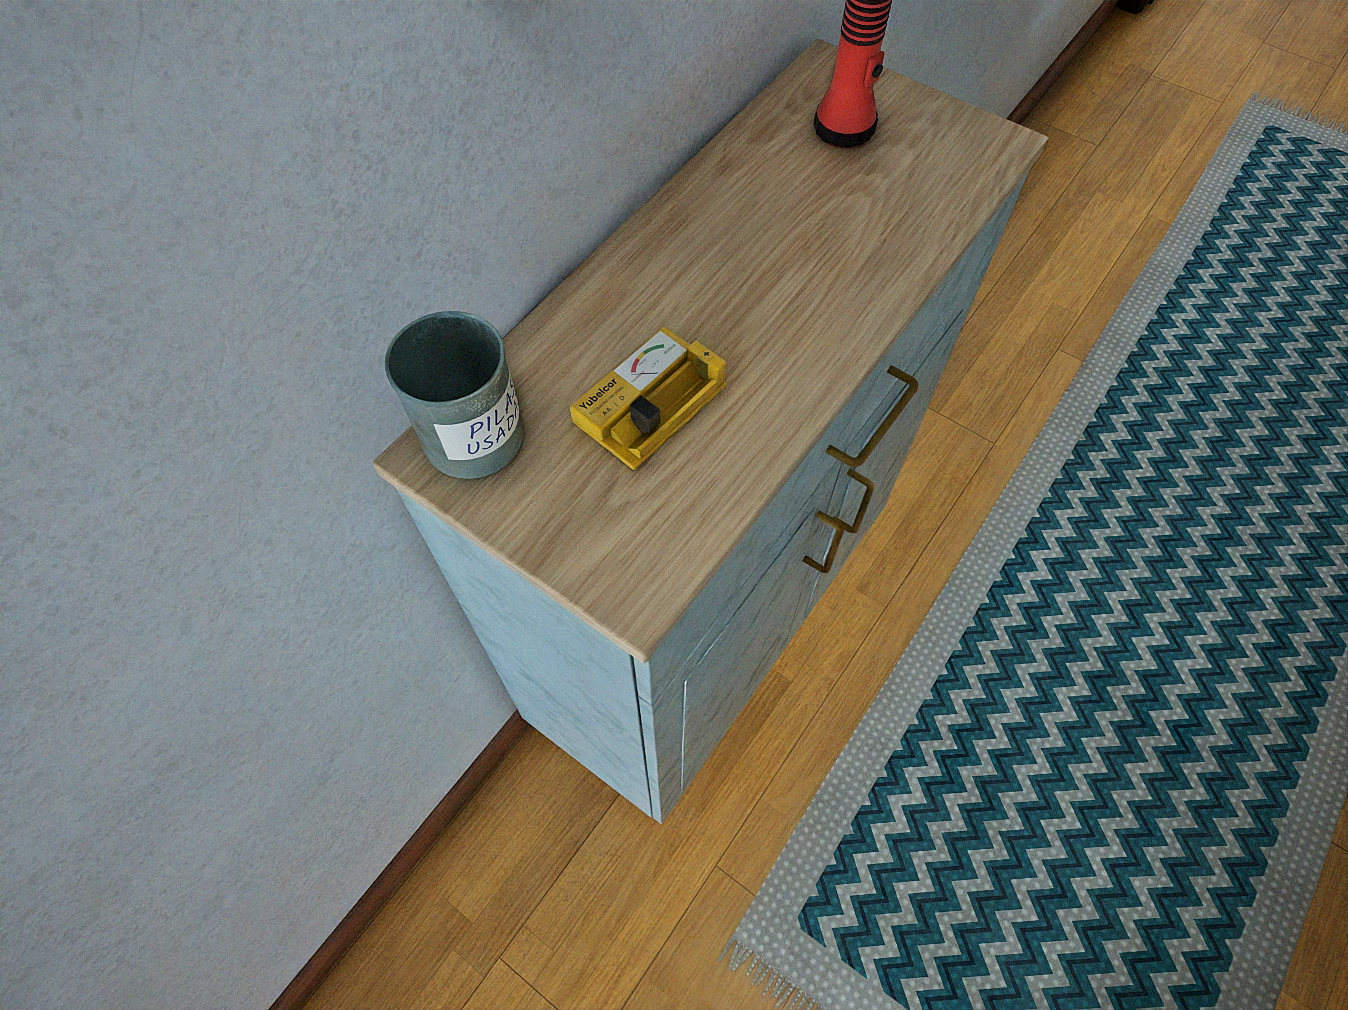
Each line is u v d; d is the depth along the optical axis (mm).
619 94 794
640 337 818
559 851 1430
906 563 1677
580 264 864
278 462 680
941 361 1201
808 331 822
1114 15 2492
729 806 1463
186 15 453
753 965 1350
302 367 648
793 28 1003
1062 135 2255
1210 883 1405
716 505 732
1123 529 1709
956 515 1726
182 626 689
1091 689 1556
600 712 994
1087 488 1753
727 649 991
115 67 438
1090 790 1473
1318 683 1562
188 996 1033
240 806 903
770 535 857
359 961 1355
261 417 641
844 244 875
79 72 426
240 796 893
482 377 753
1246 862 1421
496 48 640
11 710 596
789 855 1424
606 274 856
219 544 674
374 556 861
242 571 713
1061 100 2320
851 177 921
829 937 1367
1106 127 2269
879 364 855
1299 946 1366
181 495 617
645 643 674
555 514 728
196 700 752
